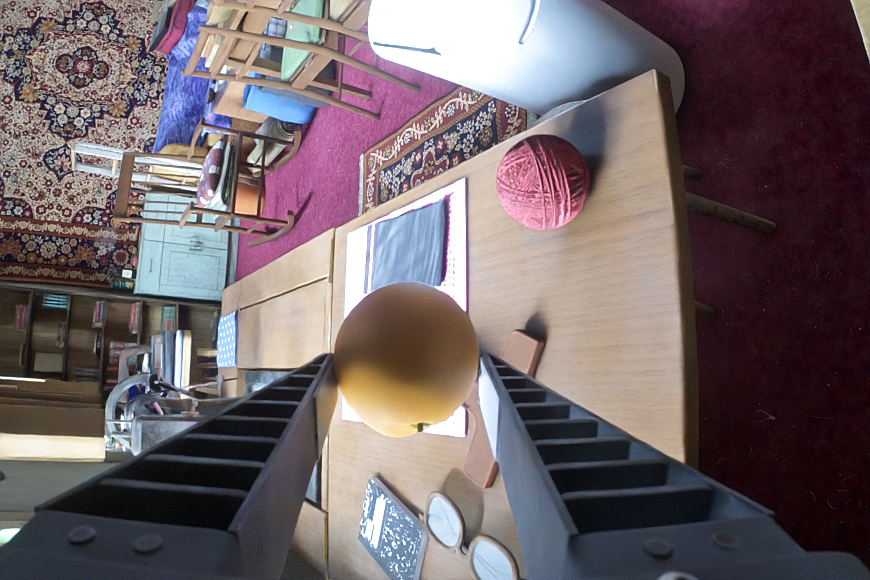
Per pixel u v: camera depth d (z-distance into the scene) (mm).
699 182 1089
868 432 753
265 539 95
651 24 1212
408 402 163
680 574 55
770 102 954
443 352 164
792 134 914
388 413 166
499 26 859
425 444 505
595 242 360
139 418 613
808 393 853
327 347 717
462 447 458
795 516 836
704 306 1014
